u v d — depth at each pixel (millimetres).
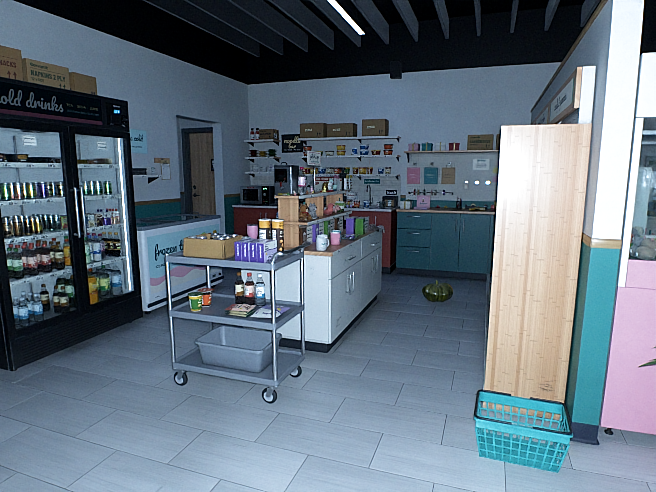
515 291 2419
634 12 1885
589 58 2347
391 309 4498
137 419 2461
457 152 5983
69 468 2035
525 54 5613
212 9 4964
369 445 2233
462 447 2211
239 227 6735
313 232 3682
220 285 5466
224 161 6511
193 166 7709
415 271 6023
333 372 3066
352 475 2007
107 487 1914
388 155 6152
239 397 2717
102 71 4365
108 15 4383
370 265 4368
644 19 5119
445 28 5472
